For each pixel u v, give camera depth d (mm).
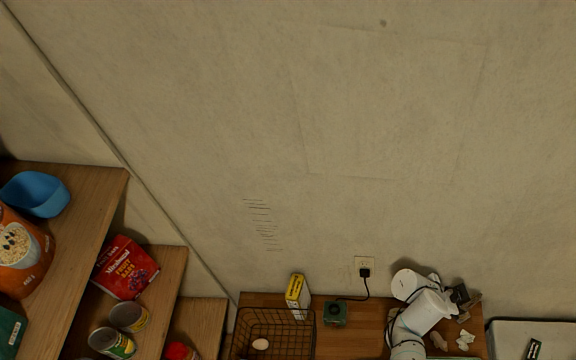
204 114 690
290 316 1314
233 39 574
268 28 561
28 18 542
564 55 606
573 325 1524
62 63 601
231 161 792
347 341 1302
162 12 539
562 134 747
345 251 1115
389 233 1037
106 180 761
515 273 1257
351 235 1042
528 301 1462
